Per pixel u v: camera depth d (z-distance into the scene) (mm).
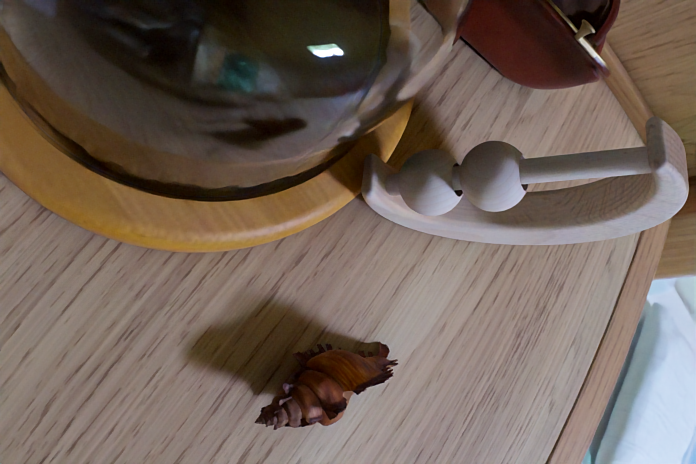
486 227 215
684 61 290
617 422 1276
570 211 198
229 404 180
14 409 144
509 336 251
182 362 174
